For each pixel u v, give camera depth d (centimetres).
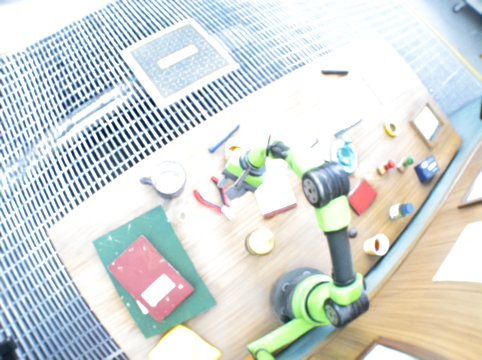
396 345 39.8
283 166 90.1
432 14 282.3
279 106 95.8
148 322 69.3
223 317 75.4
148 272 71.1
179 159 85.9
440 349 33.9
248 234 82.0
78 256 73.6
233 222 83.2
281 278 77.1
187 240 80.0
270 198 85.8
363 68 107.7
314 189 46.1
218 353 71.1
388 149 98.7
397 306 52.7
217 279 78.2
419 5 283.1
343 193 46.5
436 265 53.3
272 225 84.6
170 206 81.8
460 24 285.9
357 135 97.8
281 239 83.8
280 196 86.4
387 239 88.9
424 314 42.7
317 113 97.3
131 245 72.3
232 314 76.0
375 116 101.9
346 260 48.6
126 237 74.7
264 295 78.7
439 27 276.7
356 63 107.7
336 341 58.8
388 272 70.5
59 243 73.4
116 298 72.3
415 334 40.0
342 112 99.2
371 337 49.7
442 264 51.5
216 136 89.5
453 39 274.6
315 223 86.6
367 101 103.3
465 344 32.3
